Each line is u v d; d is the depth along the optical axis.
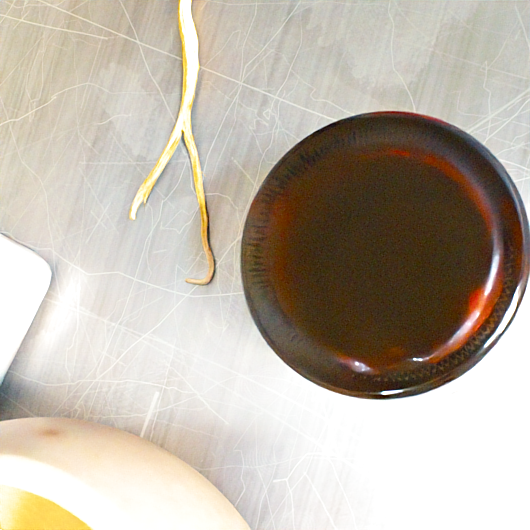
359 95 0.242
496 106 0.230
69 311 0.260
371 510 0.224
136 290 0.255
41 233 0.268
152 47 0.265
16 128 0.277
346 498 0.226
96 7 0.274
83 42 0.274
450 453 0.220
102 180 0.264
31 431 0.183
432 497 0.220
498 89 0.230
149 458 0.182
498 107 0.230
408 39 0.240
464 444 0.219
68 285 0.262
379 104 0.240
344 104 0.243
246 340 0.242
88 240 0.262
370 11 0.245
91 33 0.273
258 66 0.253
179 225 0.253
